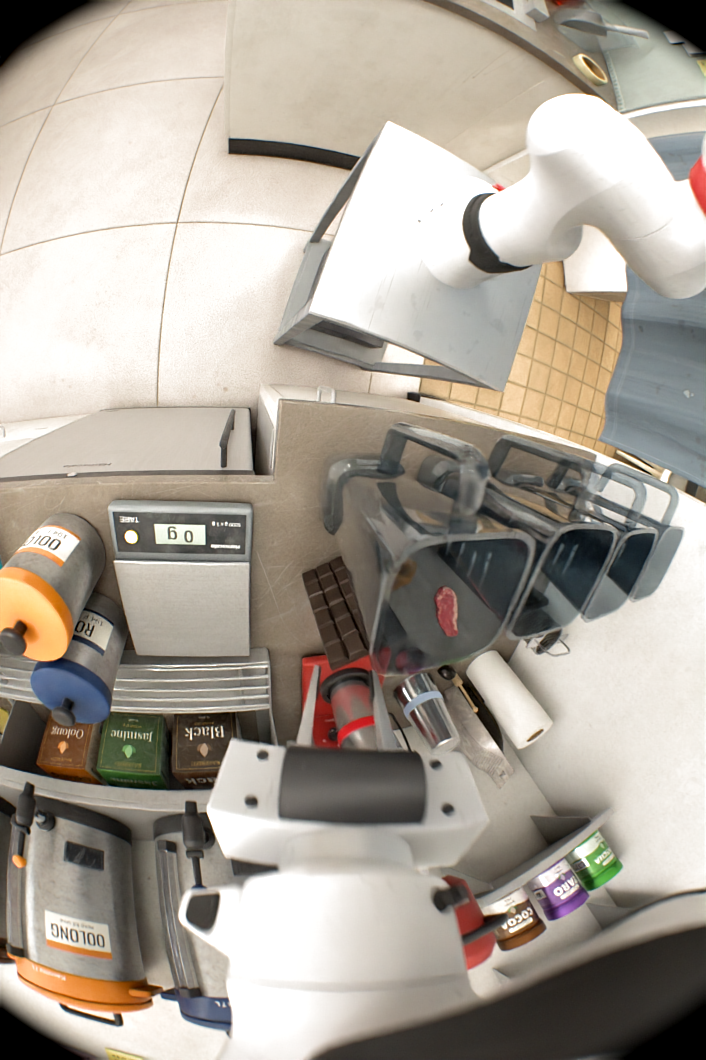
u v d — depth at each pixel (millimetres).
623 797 403
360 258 394
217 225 805
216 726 530
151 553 366
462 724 679
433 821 111
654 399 447
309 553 468
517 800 606
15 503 296
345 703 512
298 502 429
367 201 348
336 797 112
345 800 112
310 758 127
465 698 728
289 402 368
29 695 400
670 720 365
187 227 774
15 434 612
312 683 237
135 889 300
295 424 382
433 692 649
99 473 381
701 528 359
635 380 485
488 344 513
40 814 222
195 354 1018
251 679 545
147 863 364
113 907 188
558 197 163
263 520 425
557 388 1525
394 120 488
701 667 332
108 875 232
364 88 352
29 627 225
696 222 94
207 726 526
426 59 214
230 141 577
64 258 646
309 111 460
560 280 1228
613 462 530
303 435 391
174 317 928
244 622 440
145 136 481
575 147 97
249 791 119
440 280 436
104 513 351
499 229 270
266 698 571
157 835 323
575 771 542
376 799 113
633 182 98
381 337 473
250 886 76
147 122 439
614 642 519
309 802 110
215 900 79
